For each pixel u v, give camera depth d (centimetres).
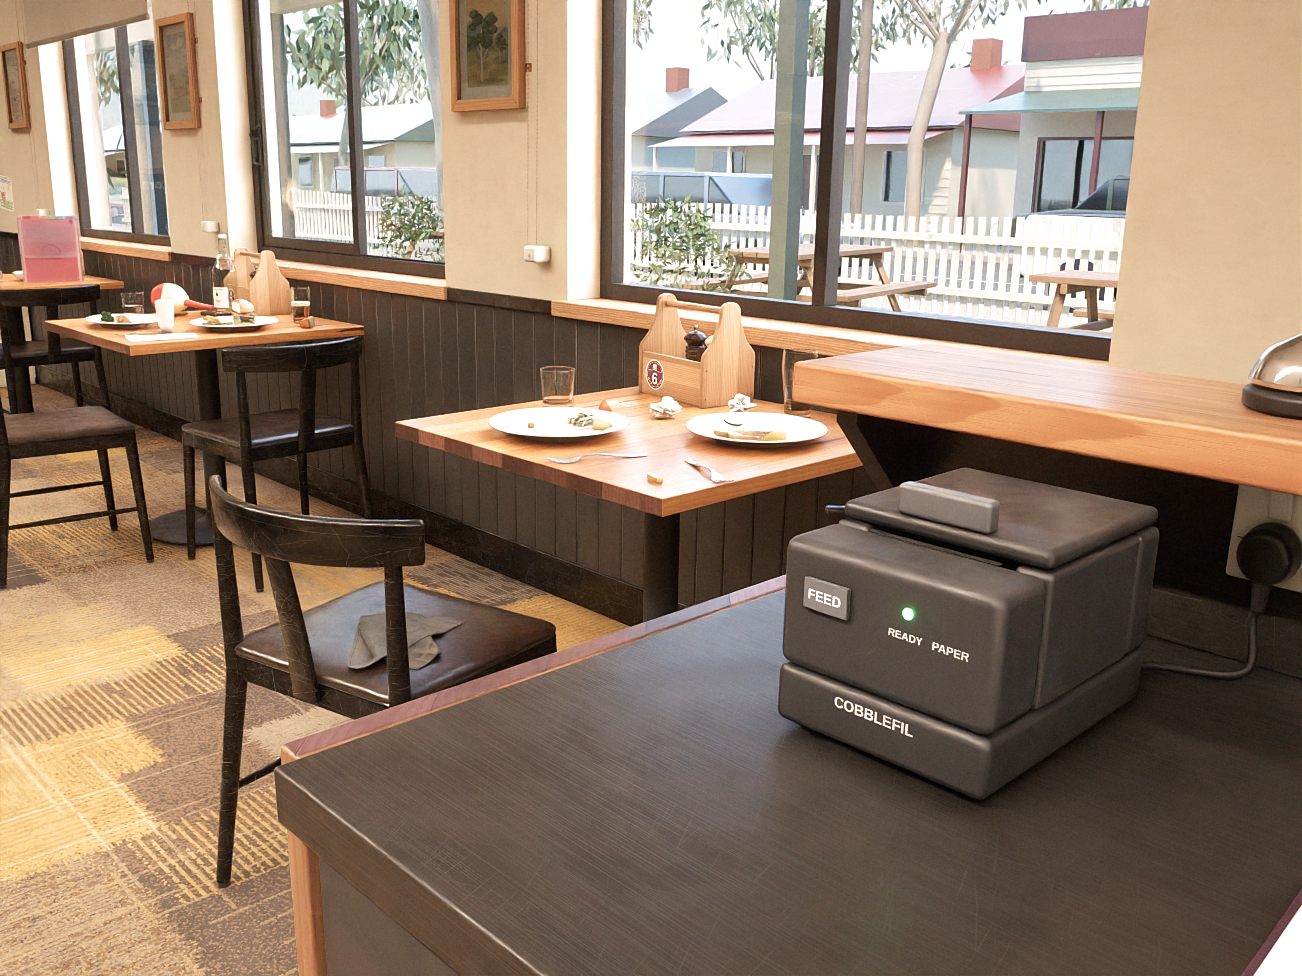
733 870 53.8
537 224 331.5
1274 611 76.6
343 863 58.0
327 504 448.5
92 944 188.6
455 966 51.4
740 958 47.6
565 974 46.5
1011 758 60.3
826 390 86.6
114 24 516.1
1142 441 69.9
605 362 320.6
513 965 47.8
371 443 420.5
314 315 435.4
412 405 396.1
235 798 202.1
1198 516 79.2
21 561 375.7
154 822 225.2
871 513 67.3
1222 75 194.1
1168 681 75.4
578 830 56.9
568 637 321.9
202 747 255.5
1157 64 201.5
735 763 63.9
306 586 358.0
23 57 622.8
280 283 422.1
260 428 362.0
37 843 216.9
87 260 602.9
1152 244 207.6
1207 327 203.1
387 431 411.0
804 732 67.6
